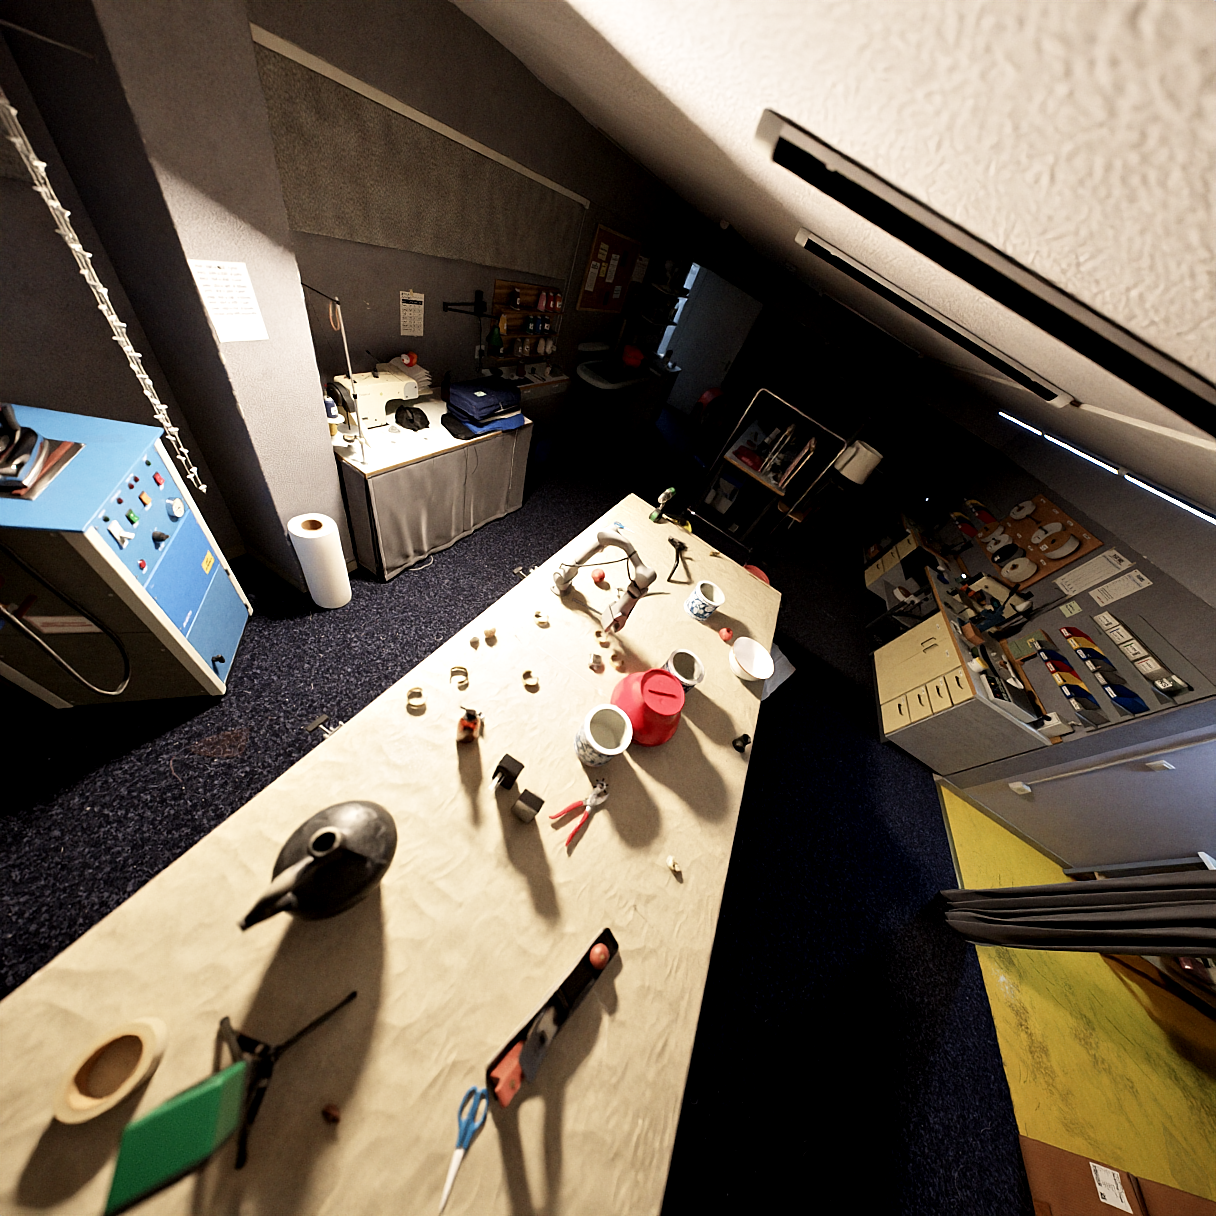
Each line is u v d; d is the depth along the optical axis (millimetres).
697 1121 1409
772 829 2296
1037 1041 2128
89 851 1241
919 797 2996
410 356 2085
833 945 2009
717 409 6089
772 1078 1571
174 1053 659
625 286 3772
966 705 2699
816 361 7843
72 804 1288
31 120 955
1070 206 439
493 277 2401
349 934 825
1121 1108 2081
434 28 1435
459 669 1303
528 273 2627
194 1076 653
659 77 858
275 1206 612
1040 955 2507
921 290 1271
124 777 1374
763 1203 1348
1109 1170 1550
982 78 348
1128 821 2682
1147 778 2457
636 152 2386
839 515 6779
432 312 2185
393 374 1974
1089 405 1373
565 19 871
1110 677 2448
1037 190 447
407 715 1146
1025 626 3319
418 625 2205
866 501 8177
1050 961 2509
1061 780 2719
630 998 945
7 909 1117
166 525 1247
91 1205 559
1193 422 687
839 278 2219
